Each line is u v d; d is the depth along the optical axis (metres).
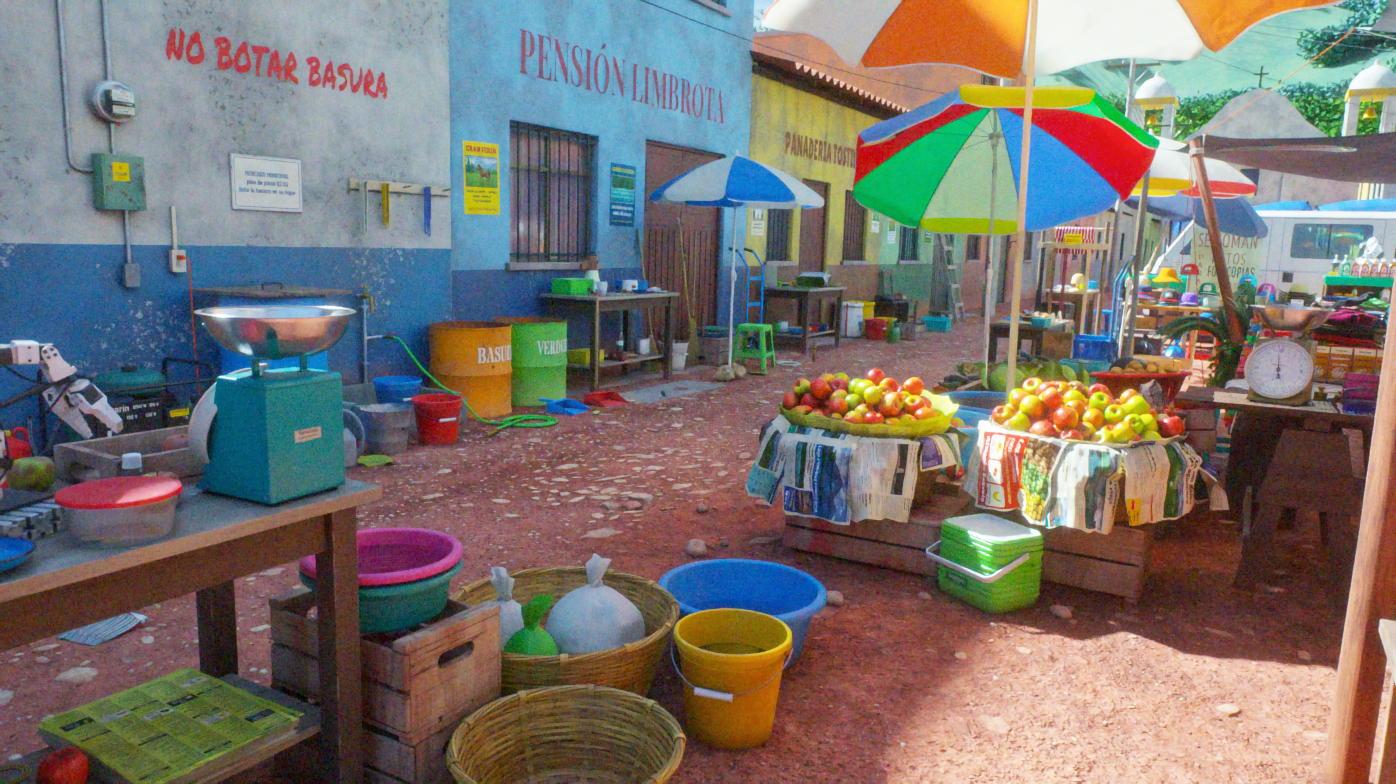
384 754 1.956
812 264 12.141
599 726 2.143
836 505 3.398
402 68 6.080
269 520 1.631
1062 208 6.018
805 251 11.912
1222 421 7.072
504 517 4.096
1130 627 3.111
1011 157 5.946
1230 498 4.384
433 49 6.285
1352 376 3.371
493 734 2.051
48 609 1.384
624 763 2.105
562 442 5.609
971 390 5.537
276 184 5.381
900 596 3.315
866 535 3.573
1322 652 2.961
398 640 1.895
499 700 2.079
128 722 1.776
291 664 2.077
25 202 4.315
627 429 6.037
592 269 7.664
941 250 15.582
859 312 12.462
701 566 2.971
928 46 5.131
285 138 5.412
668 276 9.197
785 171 11.020
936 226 6.328
